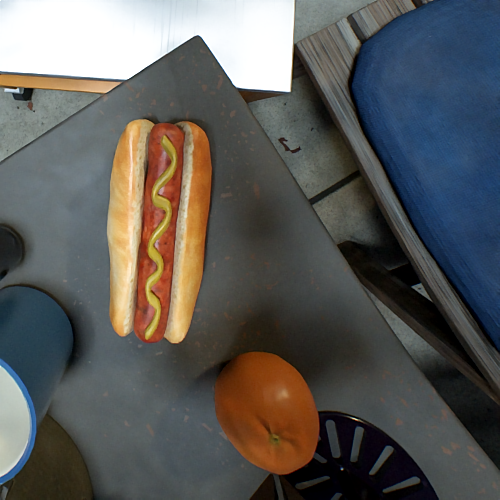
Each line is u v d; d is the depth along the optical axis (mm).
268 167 265
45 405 217
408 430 241
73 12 367
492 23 313
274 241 263
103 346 285
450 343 434
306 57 391
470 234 311
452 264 323
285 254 261
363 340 248
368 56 346
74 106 897
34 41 374
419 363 730
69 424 288
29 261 299
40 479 245
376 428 243
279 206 263
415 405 241
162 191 234
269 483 168
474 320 351
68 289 292
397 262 743
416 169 323
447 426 237
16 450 213
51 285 295
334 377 250
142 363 278
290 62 326
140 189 241
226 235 270
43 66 371
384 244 749
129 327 242
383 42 338
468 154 314
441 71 319
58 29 370
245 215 267
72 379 289
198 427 268
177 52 281
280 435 211
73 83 689
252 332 263
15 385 280
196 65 278
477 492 235
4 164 306
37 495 237
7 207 304
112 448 281
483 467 234
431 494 236
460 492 236
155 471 273
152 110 284
